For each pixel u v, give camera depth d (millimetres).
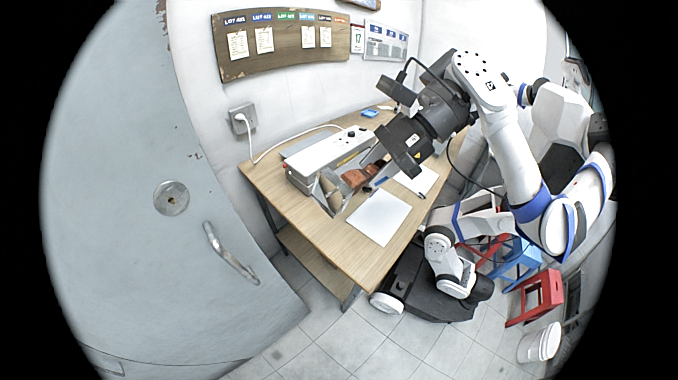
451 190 1562
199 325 215
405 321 832
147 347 115
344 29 549
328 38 535
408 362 648
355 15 537
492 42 542
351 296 515
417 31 896
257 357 687
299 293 984
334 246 390
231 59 369
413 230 411
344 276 776
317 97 723
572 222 59
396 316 861
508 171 160
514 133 139
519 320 496
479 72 139
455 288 658
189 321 190
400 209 454
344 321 864
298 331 822
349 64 723
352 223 428
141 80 51
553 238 87
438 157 632
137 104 58
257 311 358
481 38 592
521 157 137
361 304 931
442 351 648
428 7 698
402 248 379
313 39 501
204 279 185
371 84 928
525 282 620
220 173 586
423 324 800
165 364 160
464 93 175
